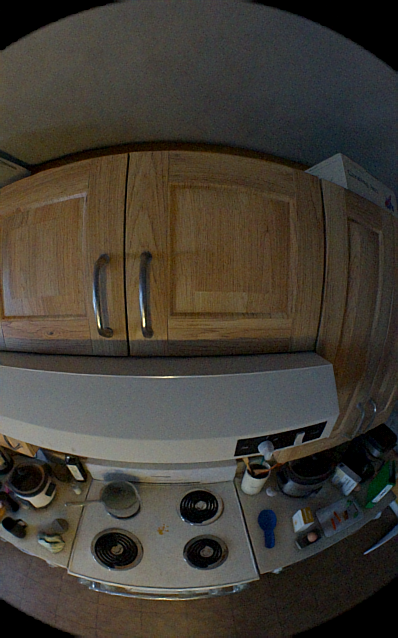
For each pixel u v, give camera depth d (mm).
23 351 348
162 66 171
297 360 341
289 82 169
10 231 283
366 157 331
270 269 334
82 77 156
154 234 309
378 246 332
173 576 335
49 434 254
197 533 556
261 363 337
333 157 318
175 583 300
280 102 254
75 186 275
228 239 318
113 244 309
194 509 687
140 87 239
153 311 342
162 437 262
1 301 322
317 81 128
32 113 211
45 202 279
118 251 313
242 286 340
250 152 541
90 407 273
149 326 348
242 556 413
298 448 464
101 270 319
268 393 293
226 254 325
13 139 278
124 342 353
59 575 399
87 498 679
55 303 332
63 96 199
